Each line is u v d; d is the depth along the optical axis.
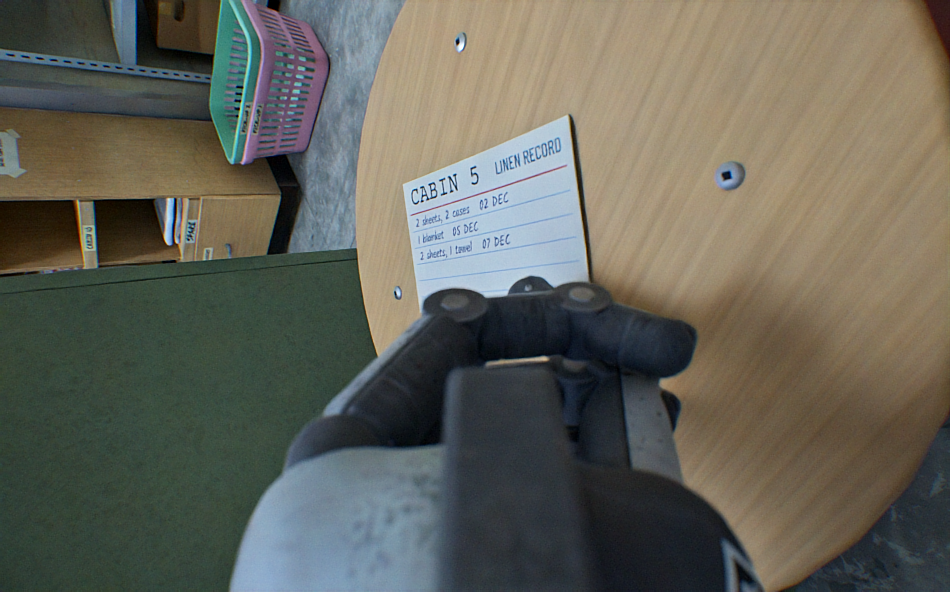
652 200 0.181
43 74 1.793
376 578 0.066
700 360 0.174
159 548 0.350
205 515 0.373
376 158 0.327
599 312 0.131
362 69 1.601
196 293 0.482
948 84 0.120
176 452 0.391
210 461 0.397
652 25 0.173
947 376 0.126
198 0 1.972
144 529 0.353
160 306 0.459
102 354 0.412
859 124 0.133
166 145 1.927
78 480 0.354
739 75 0.154
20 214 1.868
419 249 0.297
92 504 0.349
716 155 0.162
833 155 0.138
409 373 0.108
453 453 0.056
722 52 0.157
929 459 0.634
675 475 0.113
